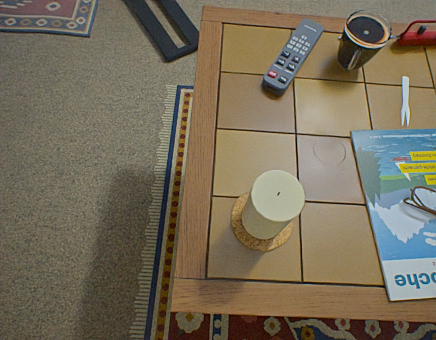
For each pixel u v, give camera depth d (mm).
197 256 475
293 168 543
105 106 1169
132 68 1244
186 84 1232
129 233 997
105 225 1002
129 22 1334
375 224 507
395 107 608
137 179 1068
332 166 550
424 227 511
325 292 468
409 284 474
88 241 980
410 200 507
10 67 1208
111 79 1217
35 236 975
